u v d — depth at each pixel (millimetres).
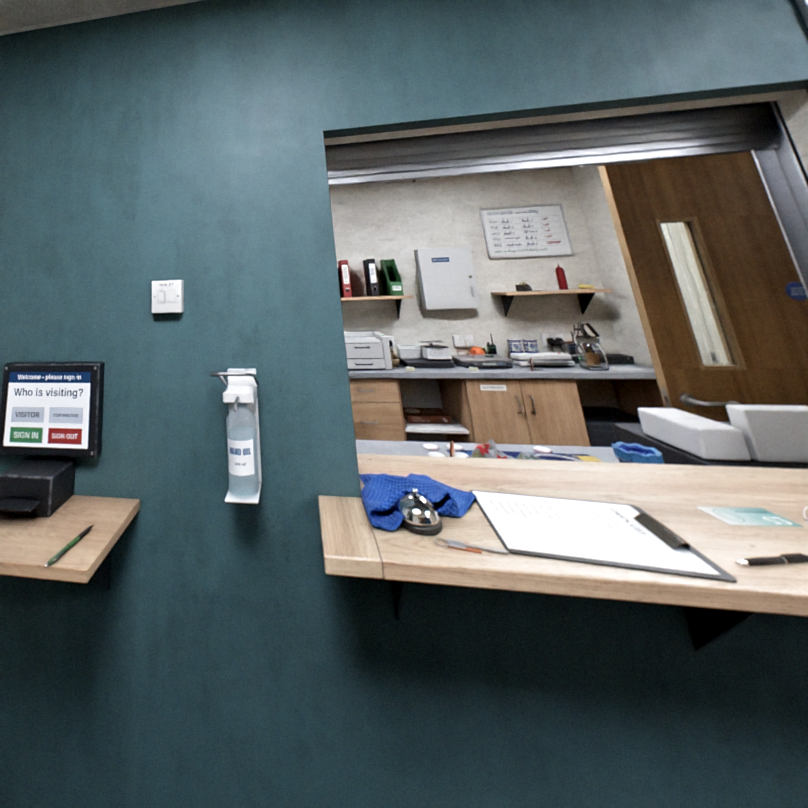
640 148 1112
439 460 1062
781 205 1039
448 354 2852
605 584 624
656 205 1762
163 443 1001
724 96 989
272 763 818
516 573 647
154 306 1058
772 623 728
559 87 1017
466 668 794
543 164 1159
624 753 726
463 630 809
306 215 1065
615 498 849
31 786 888
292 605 873
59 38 1370
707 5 994
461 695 787
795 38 940
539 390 2569
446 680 796
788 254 1633
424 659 810
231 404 980
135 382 1050
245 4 1257
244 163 1134
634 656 753
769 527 734
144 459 1001
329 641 846
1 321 1165
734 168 1738
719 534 719
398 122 1076
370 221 3526
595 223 3099
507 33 1075
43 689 927
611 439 2504
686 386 1598
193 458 980
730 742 705
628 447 1133
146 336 1073
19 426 1046
